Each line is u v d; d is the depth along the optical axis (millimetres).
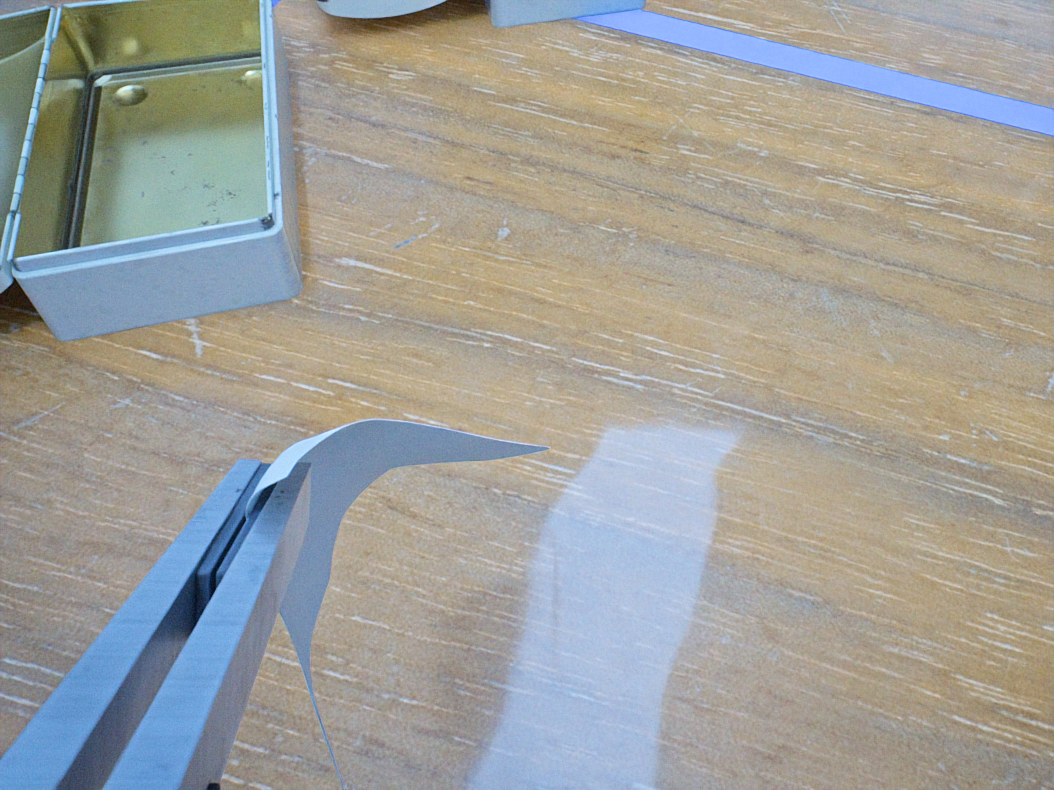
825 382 489
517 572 406
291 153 556
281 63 586
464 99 618
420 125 597
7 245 433
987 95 673
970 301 537
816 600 410
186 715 111
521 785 351
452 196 556
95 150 553
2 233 463
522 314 502
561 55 660
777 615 404
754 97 647
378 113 601
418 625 387
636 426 461
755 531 429
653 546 420
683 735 368
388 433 182
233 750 351
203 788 112
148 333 472
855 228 569
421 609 392
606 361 486
